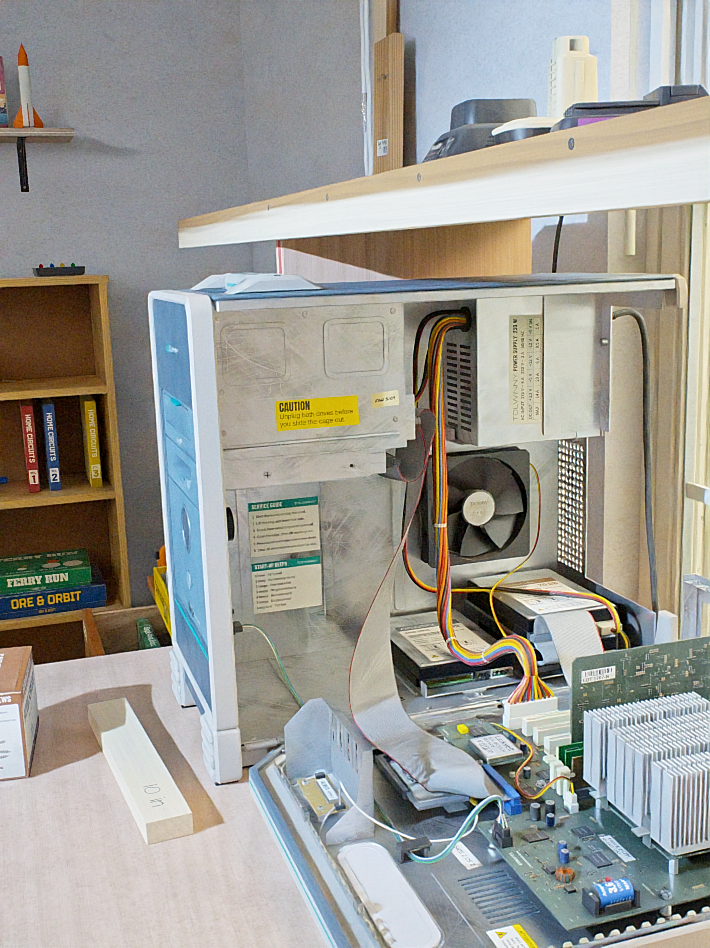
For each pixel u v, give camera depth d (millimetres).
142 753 956
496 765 868
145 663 1222
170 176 2834
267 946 714
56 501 2604
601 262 1270
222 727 917
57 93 2712
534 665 948
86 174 2768
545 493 1221
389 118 1736
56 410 2832
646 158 440
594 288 952
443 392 1159
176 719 1071
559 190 509
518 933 689
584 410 1115
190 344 851
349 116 2072
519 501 1187
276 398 930
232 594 1126
